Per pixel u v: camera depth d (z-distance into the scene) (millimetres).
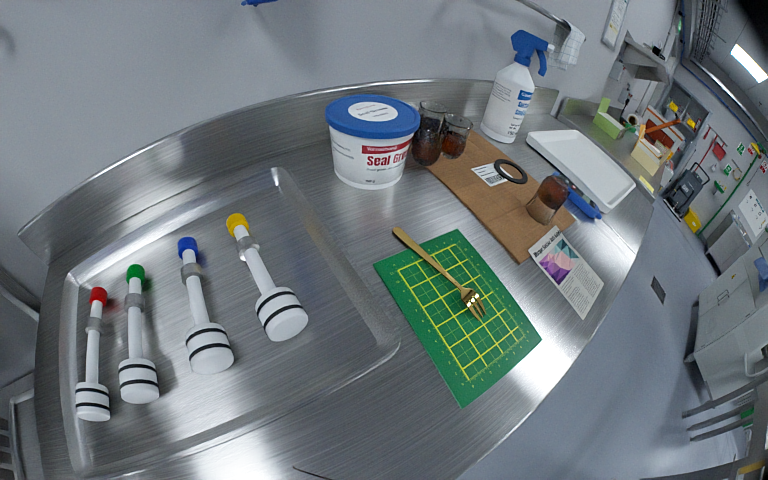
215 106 318
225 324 253
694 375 776
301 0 246
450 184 384
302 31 287
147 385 179
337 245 284
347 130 293
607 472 651
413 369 235
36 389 163
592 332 247
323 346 245
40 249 250
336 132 315
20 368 345
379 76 403
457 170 408
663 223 1870
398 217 344
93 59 158
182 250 274
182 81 262
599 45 493
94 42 143
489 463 820
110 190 291
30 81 105
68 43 116
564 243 330
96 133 232
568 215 365
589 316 260
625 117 1239
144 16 162
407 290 280
